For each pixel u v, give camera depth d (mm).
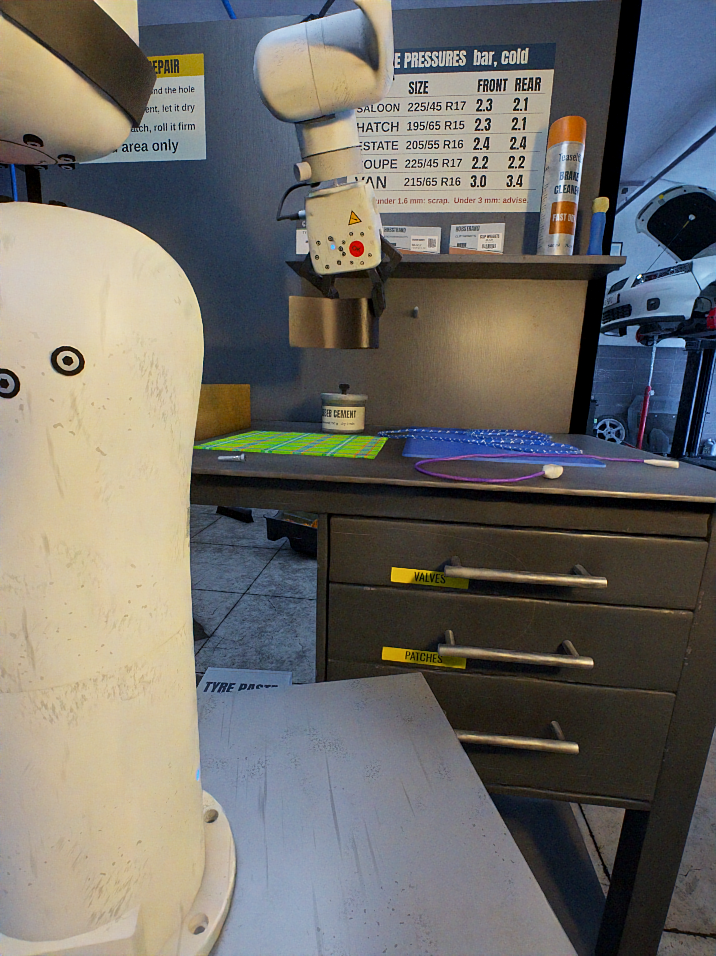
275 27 899
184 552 187
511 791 548
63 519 139
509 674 516
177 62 932
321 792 287
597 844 996
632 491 432
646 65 2055
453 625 512
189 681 200
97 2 125
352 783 295
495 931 215
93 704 157
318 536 508
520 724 527
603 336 7336
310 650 1700
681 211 5222
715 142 5691
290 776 298
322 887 232
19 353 124
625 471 542
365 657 533
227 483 510
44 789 156
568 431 994
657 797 524
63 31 119
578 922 675
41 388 126
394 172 928
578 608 490
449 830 265
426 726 347
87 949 169
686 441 6833
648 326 5687
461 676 523
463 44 868
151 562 165
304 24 429
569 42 847
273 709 359
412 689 389
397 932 213
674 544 464
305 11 1827
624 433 7310
